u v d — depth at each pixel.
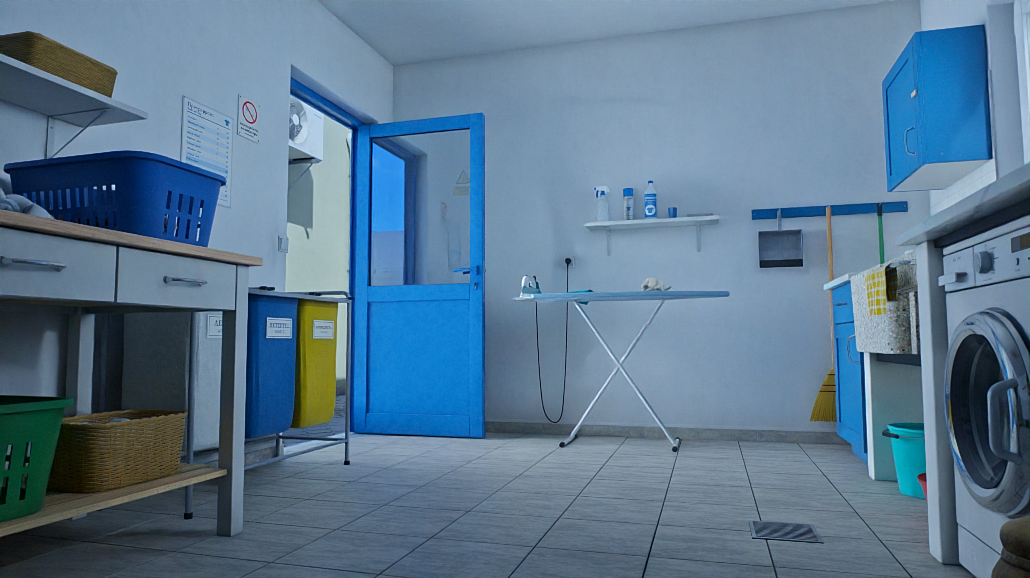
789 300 3.908
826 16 3.960
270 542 1.970
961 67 2.948
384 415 4.251
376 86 4.517
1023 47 2.775
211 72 2.996
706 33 4.154
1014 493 1.304
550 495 2.566
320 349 3.086
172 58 2.774
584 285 4.261
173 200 1.948
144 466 1.843
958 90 2.945
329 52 3.955
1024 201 1.278
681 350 4.062
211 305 1.974
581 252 4.282
